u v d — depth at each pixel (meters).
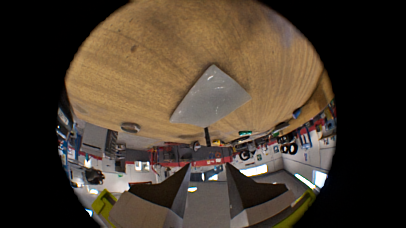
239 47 0.054
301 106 0.183
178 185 0.050
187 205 3.248
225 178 6.865
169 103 0.130
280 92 0.117
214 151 3.249
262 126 0.359
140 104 0.117
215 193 4.803
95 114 0.096
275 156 4.705
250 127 0.332
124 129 0.180
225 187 5.567
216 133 0.333
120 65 0.050
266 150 5.392
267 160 5.077
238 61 0.071
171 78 0.087
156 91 0.101
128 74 0.065
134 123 0.170
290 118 0.333
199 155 3.622
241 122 0.255
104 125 0.146
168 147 4.641
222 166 7.367
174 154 4.638
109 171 3.168
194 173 5.053
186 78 0.091
